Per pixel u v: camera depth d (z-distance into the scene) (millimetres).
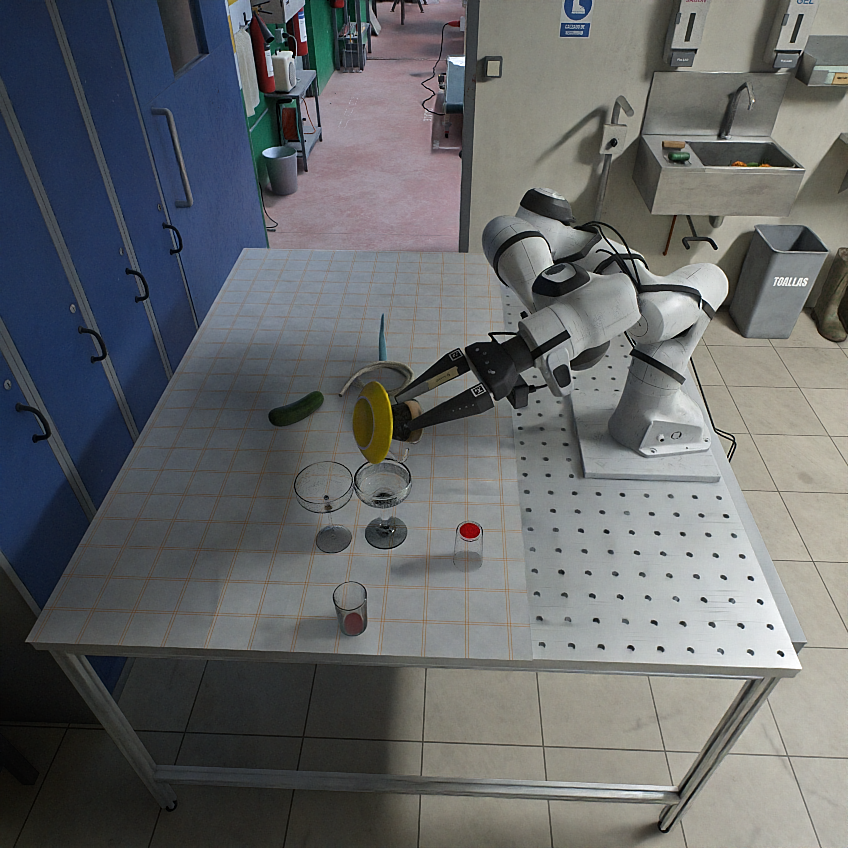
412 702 1884
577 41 2755
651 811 1672
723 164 2968
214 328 1846
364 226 4282
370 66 7485
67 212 1552
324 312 1913
